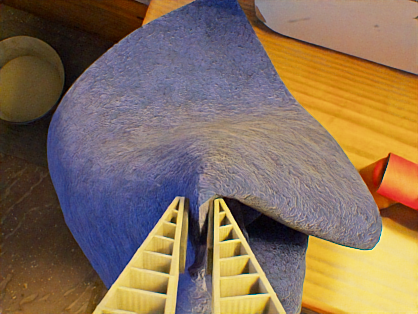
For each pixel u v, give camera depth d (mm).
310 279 300
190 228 198
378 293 301
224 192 194
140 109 302
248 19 329
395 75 328
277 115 295
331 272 302
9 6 1198
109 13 1062
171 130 286
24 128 1139
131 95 307
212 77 312
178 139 248
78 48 1181
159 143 262
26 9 1181
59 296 1078
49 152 331
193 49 317
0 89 1144
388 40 297
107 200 252
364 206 244
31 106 1141
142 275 159
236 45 320
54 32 1192
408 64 315
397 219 310
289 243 288
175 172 217
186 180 206
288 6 293
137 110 302
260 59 319
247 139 237
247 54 319
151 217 226
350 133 319
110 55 322
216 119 295
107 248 265
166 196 218
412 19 272
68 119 310
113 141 282
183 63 314
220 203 201
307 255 303
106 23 1110
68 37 1186
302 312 972
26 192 1117
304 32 314
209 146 217
